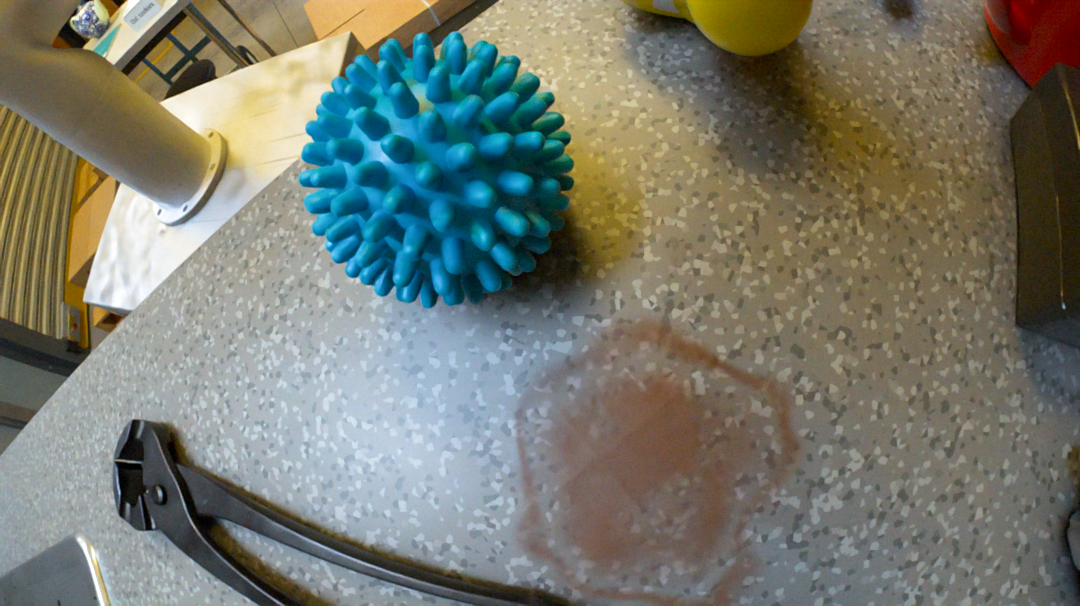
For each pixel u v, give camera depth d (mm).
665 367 96
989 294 64
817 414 75
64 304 1418
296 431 116
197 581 89
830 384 77
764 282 98
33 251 1429
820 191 103
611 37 160
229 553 89
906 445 58
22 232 1412
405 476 100
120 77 330
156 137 359
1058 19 57
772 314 93
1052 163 53
